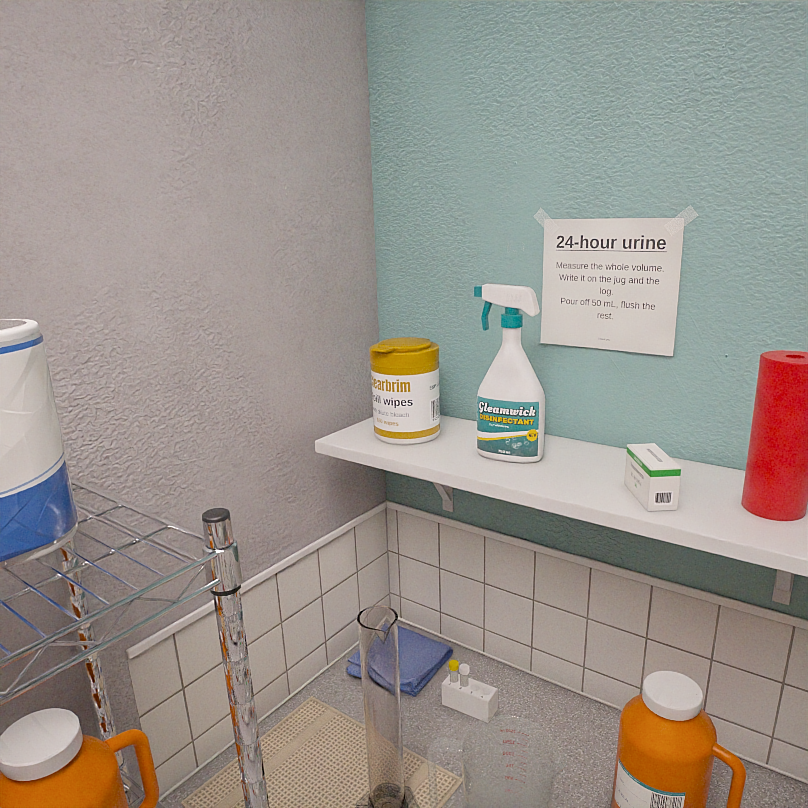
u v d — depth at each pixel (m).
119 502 0.673
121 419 0.879
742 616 1.004
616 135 0.937
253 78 0.966
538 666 1.273
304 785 1.042
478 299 1.146
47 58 0.730
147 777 0.742
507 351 0.972
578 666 1.216
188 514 0.992
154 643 0.967
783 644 0.976
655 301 0.963
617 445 1.060
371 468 1.348
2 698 0.431
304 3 1.021
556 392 1.102
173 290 0.914
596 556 1.135
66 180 0.771
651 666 1.123
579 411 1.085
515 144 1.033
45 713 0.662
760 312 0.884
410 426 1.087
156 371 0.912
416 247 1.196
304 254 1.107
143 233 0.863
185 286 0.929
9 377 0.515
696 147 0.879
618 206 0.962
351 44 1.118
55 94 0.744
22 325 0.539
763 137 0.828
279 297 1.076
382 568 1.433
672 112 0.885
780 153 0.821
